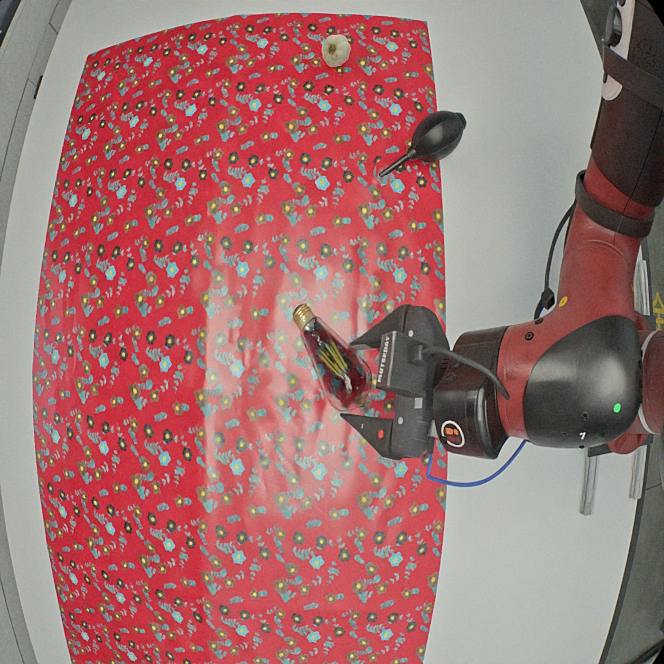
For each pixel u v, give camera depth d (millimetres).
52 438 518
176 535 511
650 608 1156
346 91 548
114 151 545
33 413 520
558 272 535
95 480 515
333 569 508
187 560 508
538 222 539
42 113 554
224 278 531
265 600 505
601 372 215
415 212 538
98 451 517
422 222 537
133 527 511
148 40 559
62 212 540
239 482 516
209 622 499
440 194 539
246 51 554
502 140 547
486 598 505
